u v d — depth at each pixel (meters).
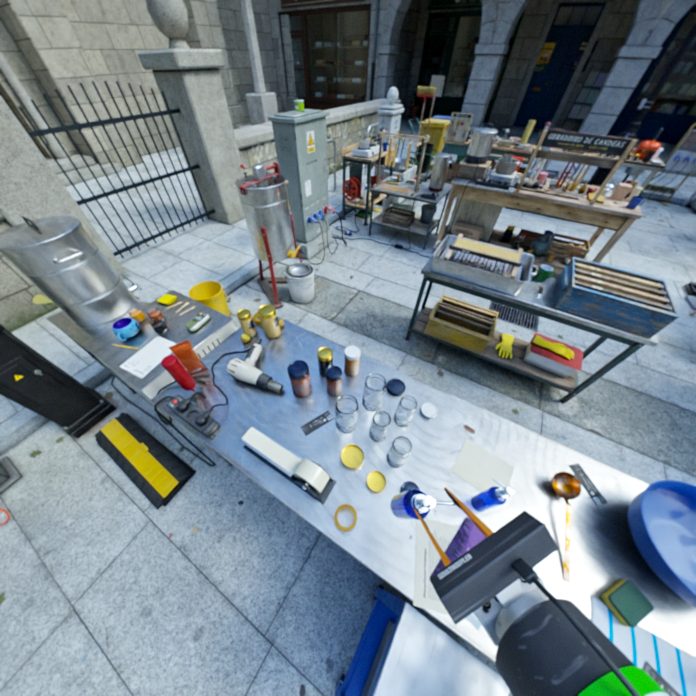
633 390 2.074
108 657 1.155
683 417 1.913
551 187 2.684
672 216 4.390
